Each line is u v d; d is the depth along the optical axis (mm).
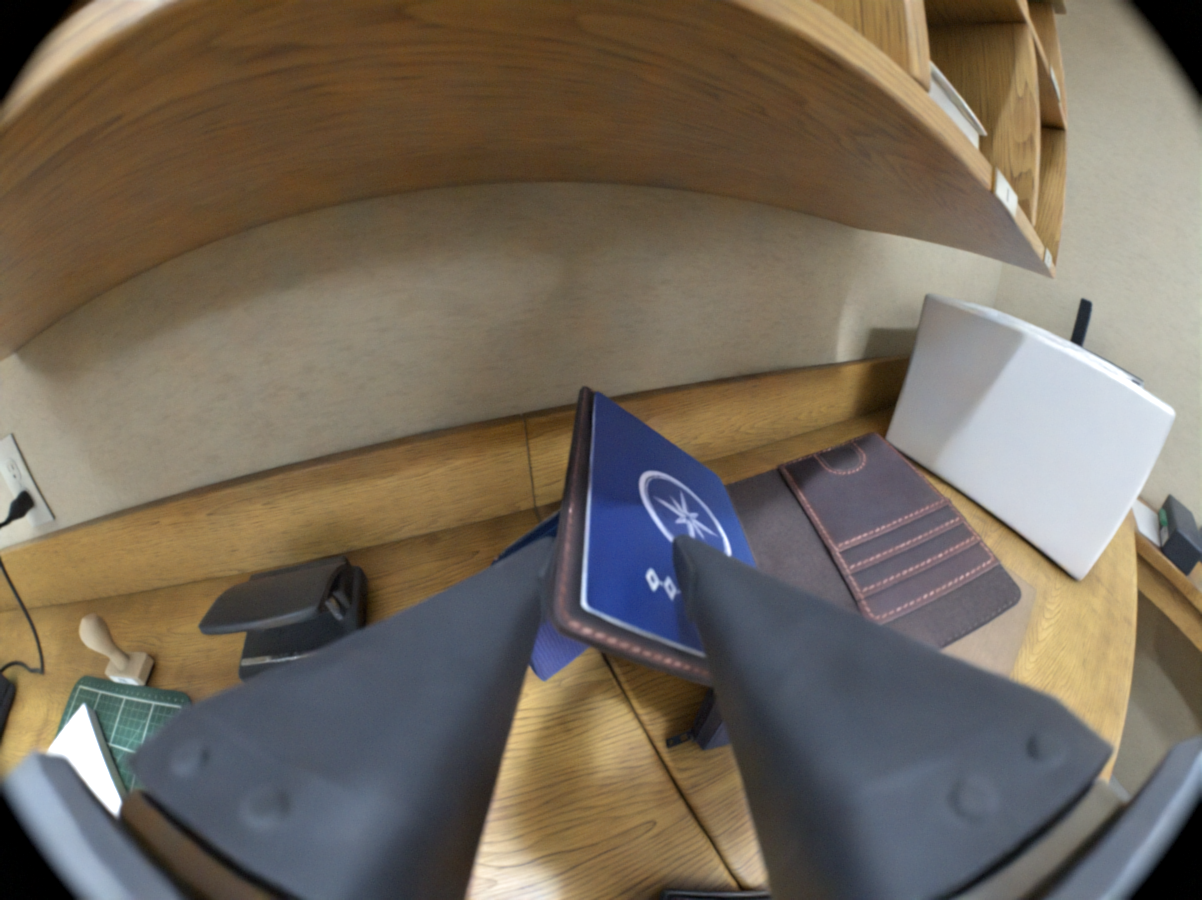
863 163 112
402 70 52
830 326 471
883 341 547
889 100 52
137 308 153
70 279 59
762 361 448
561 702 218
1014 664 179
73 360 125
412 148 116
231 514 251
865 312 491
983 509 354
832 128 84
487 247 272
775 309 417
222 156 57
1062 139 115
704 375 422
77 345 124
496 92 75
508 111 92
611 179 253
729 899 103
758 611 57
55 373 113
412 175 168
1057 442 244
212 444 235
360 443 303
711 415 426
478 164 169
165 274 158
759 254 372
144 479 206
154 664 162
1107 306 405
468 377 318
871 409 586
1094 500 200
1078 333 370
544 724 204
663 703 217
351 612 248
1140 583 270
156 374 184
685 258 343
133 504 205
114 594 198
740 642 51
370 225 226
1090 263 416
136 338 162
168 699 143
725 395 420
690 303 370
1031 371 263
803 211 341
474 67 58
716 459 466
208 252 172
